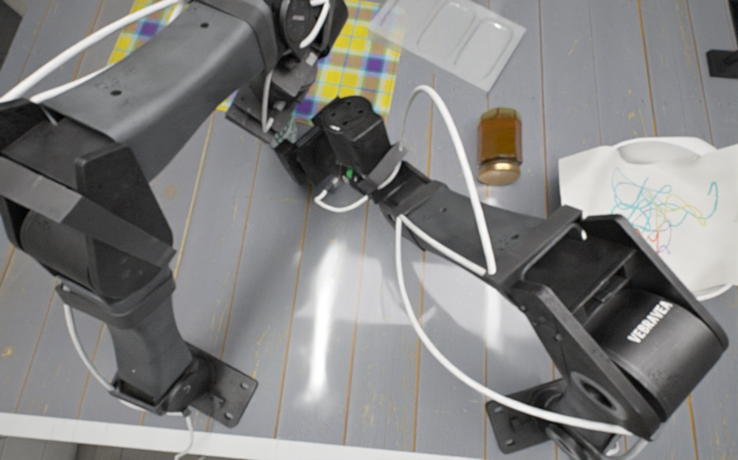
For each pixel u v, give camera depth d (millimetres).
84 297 275
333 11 397
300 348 554
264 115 402
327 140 462
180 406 439
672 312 211
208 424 526
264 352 552
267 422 527
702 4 731
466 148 644
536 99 671
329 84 673
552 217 242
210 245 595
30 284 576
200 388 492
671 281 206
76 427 526
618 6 729
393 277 583
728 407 536
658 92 677
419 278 583
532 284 208
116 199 212
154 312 309
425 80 680
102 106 213
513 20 718
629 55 698
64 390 536
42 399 533
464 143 647
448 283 581
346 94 668
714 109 668
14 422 527
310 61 390
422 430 525
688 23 719
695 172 510
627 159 551
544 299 197
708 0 734
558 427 443
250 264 587
